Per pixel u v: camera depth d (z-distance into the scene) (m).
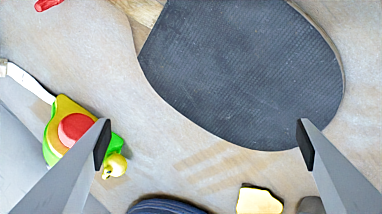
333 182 0.163
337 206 0.155
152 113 0.459
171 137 0.467
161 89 0.411
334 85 0.333
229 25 0.340
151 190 0.543
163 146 0.482
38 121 0.573
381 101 0.330
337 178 0.165
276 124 0.380
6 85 0.561
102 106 0.491
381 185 0.376
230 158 0.445
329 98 0.342
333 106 0.345
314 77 0.336
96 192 0.609
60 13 0.436
